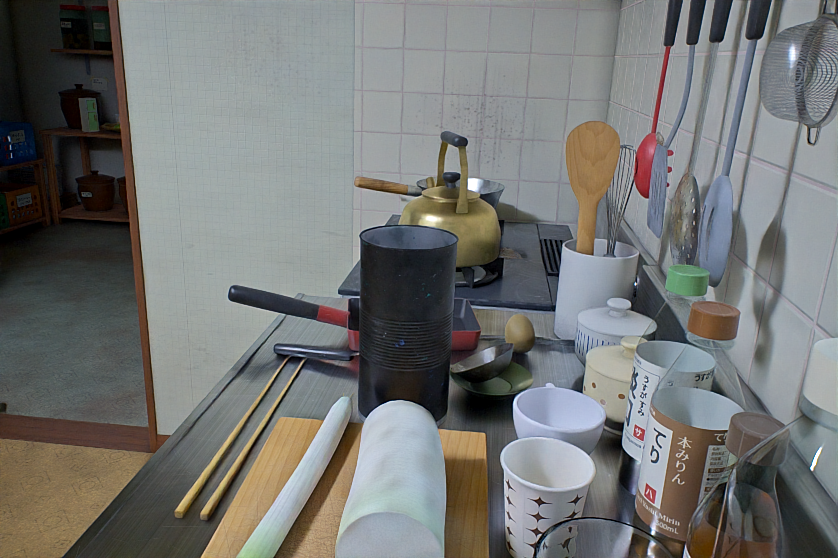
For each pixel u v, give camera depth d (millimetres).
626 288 933
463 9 1610
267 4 1663
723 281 738
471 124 1687
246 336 1941
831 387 284
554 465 570
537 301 1134
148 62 1740
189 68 1732
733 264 712
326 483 593
